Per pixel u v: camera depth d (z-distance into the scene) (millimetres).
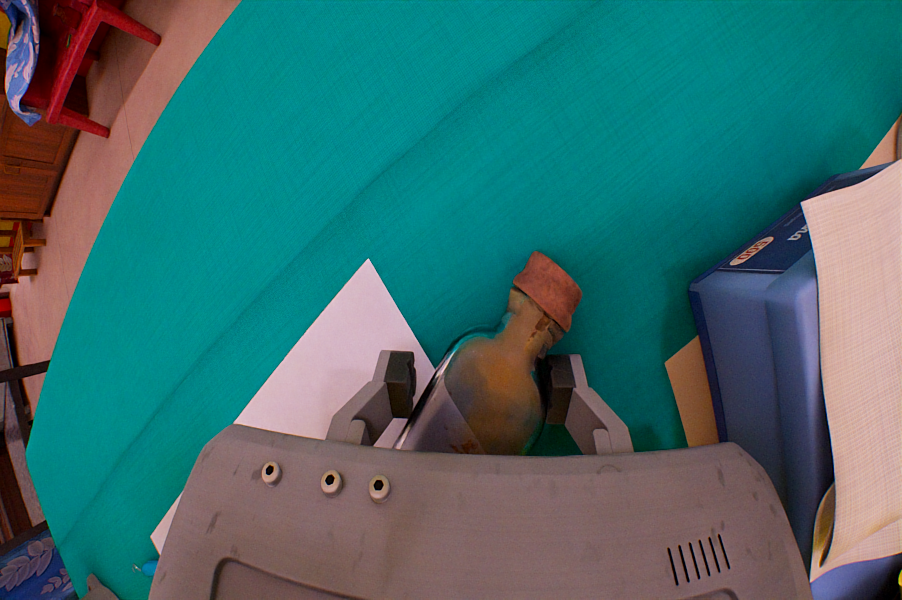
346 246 162
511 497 87
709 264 130
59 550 297
